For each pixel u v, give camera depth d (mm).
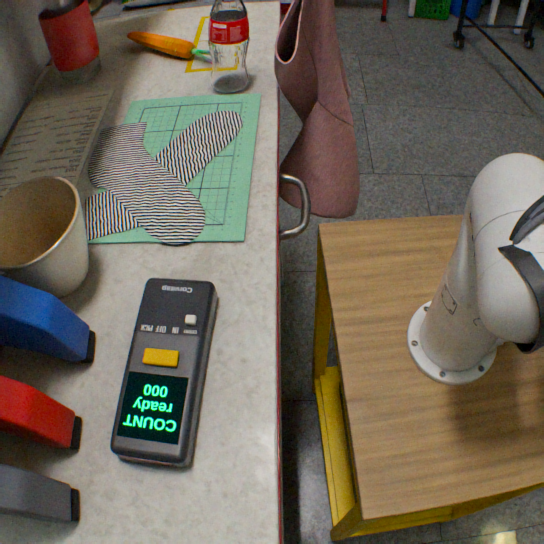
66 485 350
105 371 424
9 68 562
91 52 605
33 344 383
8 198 418
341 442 1138
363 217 1651
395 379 628
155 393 387
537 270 337
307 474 1243
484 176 415
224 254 485
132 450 364
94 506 364
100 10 2298
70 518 341
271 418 406
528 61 2212
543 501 1182
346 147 680
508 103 2001
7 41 538
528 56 2241
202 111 590
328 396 1194
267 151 556
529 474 560
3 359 427
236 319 450
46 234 470
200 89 620
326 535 1163
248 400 413
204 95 612
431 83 2046
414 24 2336
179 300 429
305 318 1466
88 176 543
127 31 721
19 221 440
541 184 377
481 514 1176
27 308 355
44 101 628
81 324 414
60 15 535
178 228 495
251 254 485
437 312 560
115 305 457
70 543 346
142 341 410
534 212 355
